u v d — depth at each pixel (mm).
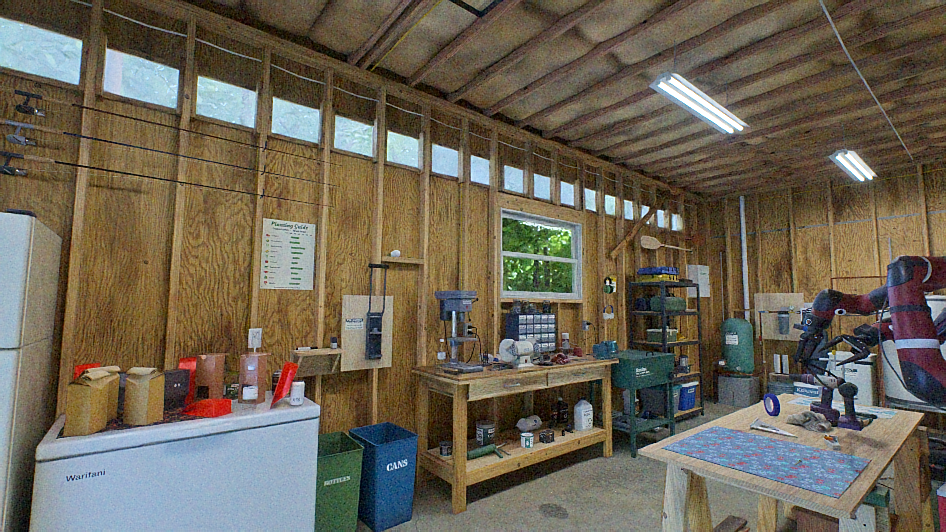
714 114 3100
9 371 1377
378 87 3204
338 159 3021
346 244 3021
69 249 2116
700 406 5699
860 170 4334
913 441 2088
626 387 3820
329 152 2891
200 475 1770
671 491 1805
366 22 2592
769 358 5900
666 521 1782
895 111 3754
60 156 2116
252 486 1887
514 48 2914
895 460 2115
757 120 3891
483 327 3774
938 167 4743
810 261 5600
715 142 4456
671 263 5855
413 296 3341
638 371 3835
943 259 1490
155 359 2304
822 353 5153
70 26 2169
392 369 3189
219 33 2581
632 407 3777
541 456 3223
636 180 5462
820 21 2579
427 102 3429
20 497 1573
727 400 5812
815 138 4336
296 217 2815
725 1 2407
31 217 1443
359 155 3099
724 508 2823
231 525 1829
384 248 3207
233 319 2548
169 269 2366
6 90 1917
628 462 3633
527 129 4293
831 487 1353
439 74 3215
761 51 2836
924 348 1419
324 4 2509
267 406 2060
